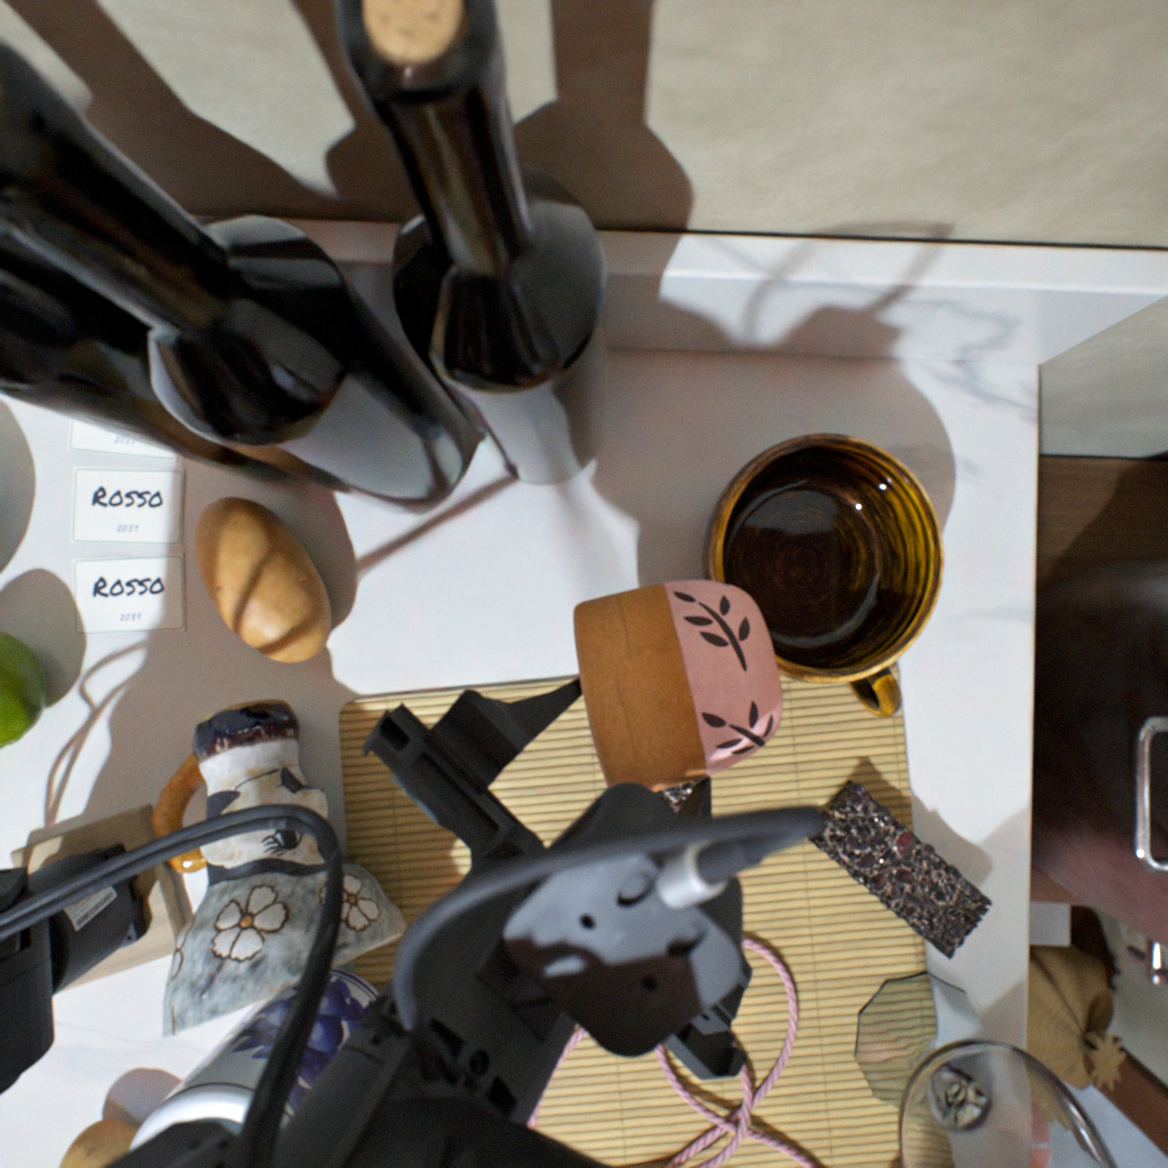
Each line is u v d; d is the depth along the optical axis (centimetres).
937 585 36.5
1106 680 55.5
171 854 26.9
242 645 42.5
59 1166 38.4
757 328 38.9
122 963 40.7
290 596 38.4
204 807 42.2
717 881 14.6
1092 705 56.1
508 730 23.9
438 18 12.5
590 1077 41.2
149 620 42.5
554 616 42.4
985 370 42.8
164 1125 30.8
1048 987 105.0
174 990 31.7
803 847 41.5
